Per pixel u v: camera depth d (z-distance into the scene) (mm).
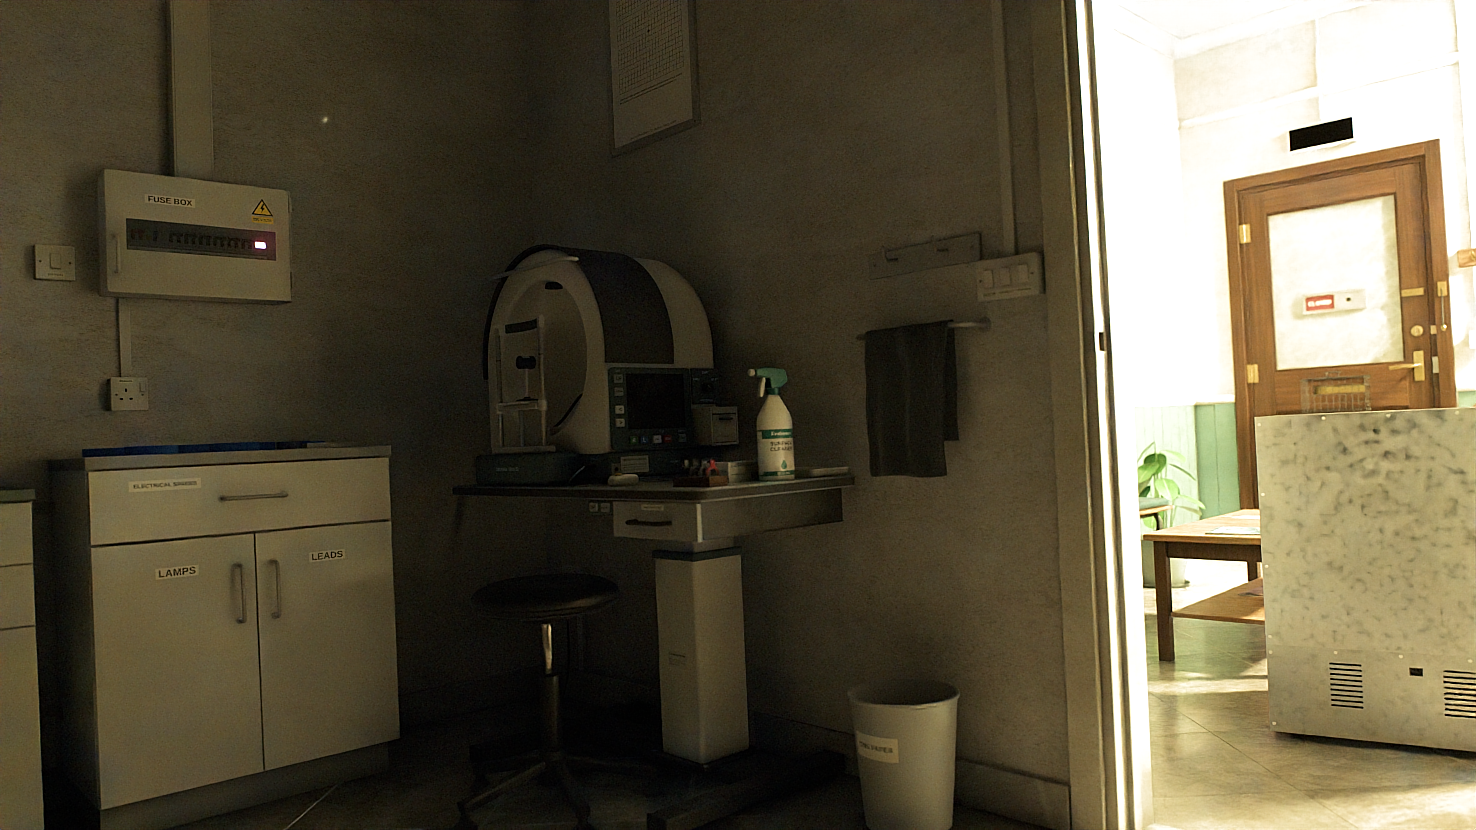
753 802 2297
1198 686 3179
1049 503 2126
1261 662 3443
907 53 2367
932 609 2347
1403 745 2525
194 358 2776
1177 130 6105
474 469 3338
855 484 2507
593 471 2534
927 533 2353
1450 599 2410
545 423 2574
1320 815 2117
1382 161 5310
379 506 2664
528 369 2902
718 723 2504
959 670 2296
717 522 2125
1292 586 2597
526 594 2284
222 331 2828
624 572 3193
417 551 3191
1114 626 2047
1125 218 5585
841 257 2525
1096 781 2043
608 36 3181
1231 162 5885
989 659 2238
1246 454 5841
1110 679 2035
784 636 2692
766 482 2238
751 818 2263
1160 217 5887
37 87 2549
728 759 2493
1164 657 3529
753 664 2780
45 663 2508
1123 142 5613
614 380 2499
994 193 2207
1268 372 5764
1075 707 2074
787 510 2267
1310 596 2574
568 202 3377
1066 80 2064
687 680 2501
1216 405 5968
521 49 3530
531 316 2863
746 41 2754
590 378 2539
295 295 2969
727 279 2826
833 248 2544
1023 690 2178
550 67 3441
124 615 2252
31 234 2528
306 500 2537
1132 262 5618
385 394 3143
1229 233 5886
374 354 3125
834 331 2547
